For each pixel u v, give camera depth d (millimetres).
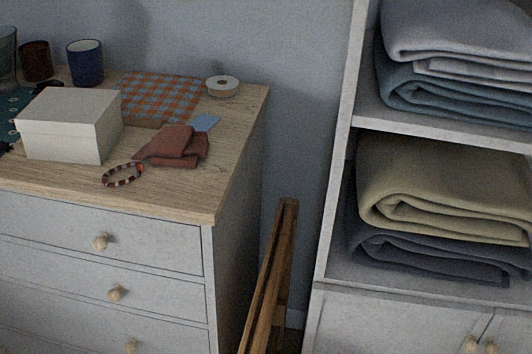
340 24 977
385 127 647
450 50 602
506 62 602
